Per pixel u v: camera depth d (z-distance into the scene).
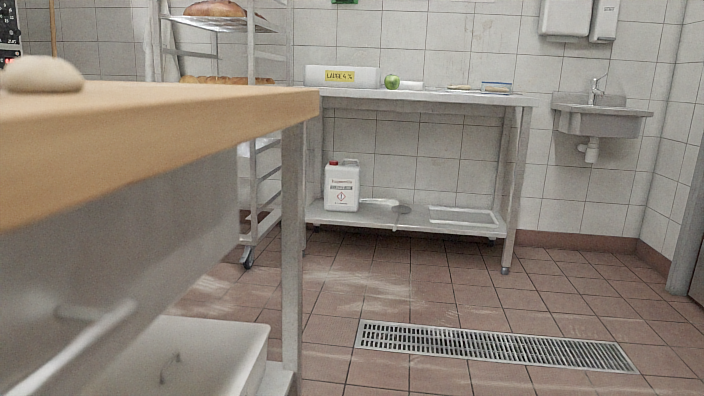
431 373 1.426
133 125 0.310
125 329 0.347
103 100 0.320
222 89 0.641
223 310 1.755
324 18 2.428
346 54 2.465
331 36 2.449
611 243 2.548
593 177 2.470
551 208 2.546
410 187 2.618
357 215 2.336
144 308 0.373
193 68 2.593
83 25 2.606
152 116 0.333
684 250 1.973
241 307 1.785
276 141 2.378
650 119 2.350
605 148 2.421
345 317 1.750
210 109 0.431
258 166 2.702
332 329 1.658
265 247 2.427
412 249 2.490
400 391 1.336
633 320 1.796
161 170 0.351
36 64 0.364
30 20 2.638
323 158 2.638
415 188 2.616
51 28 2.548
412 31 2.389
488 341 1.619
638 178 2.439
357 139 2.583
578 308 1.885
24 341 0.248
